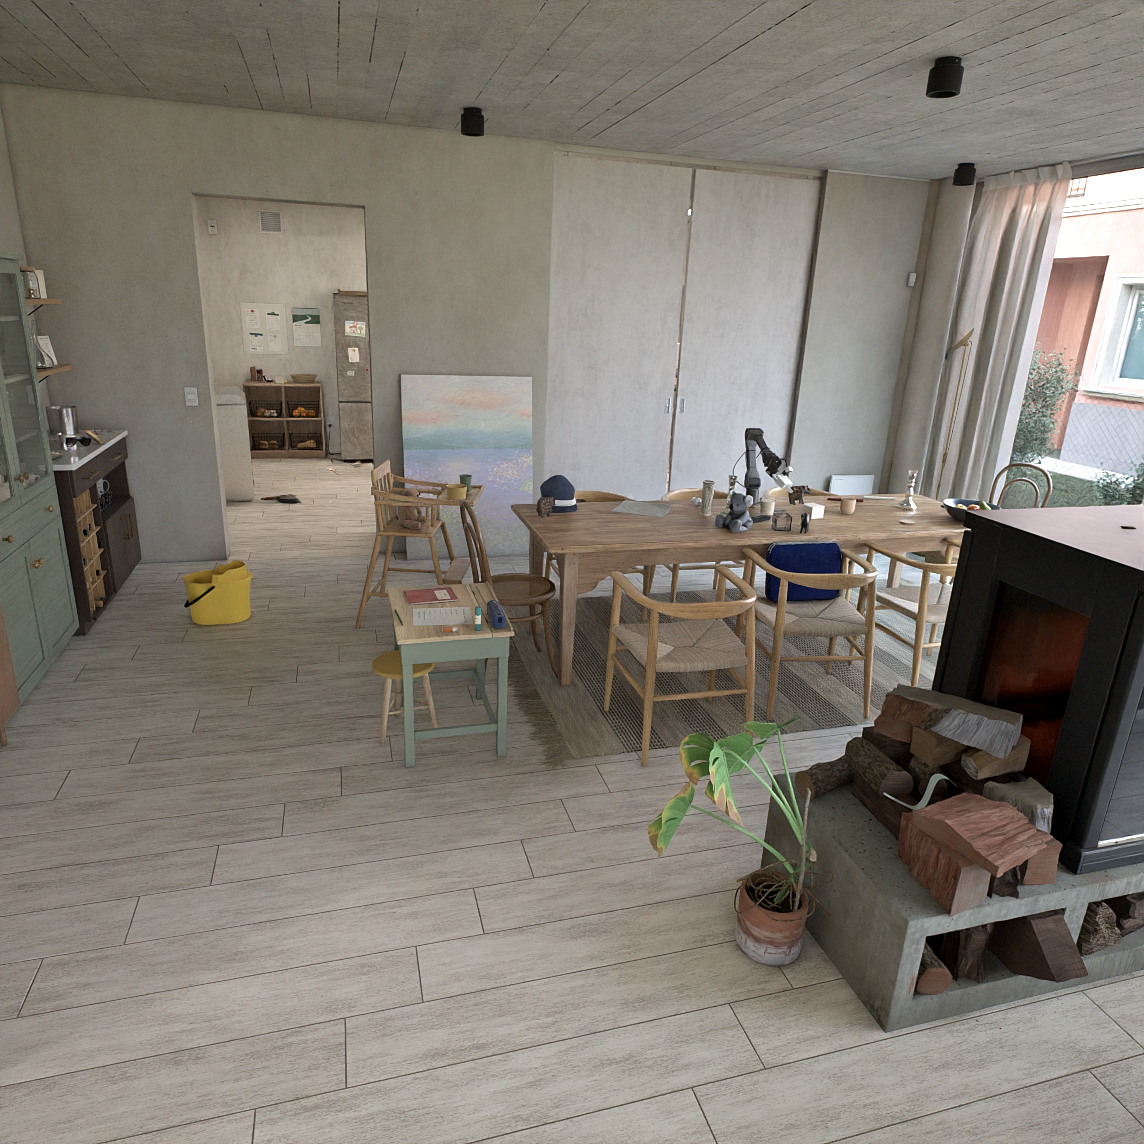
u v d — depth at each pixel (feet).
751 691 11.050
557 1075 6.460
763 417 21.516
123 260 16.145
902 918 6.671
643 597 10.645
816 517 14.345
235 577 14.797
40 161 15.275
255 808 9.638
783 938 7.508
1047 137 15.464
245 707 11.978
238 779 10.198
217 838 9.081
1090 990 7.526
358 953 7.575
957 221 20.120
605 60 11.804
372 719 11.794
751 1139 6.028
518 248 18.186
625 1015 7.035
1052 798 7.198
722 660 10.895
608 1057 6.634
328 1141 5.882
